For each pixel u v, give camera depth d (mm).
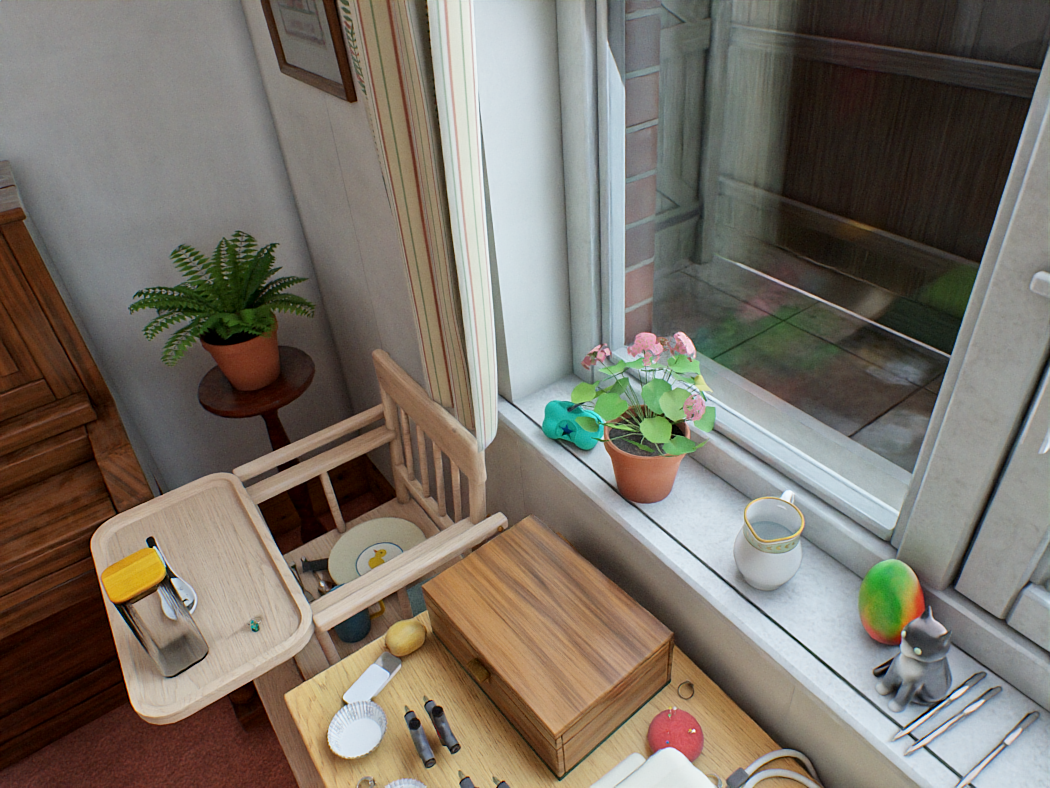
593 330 1098
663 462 882
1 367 1230
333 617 995
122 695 1684
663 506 941
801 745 845
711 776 814
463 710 901
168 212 1598
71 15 1338
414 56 721
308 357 1635
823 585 822
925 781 643
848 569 839
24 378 1265
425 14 736
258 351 1489
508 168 941
